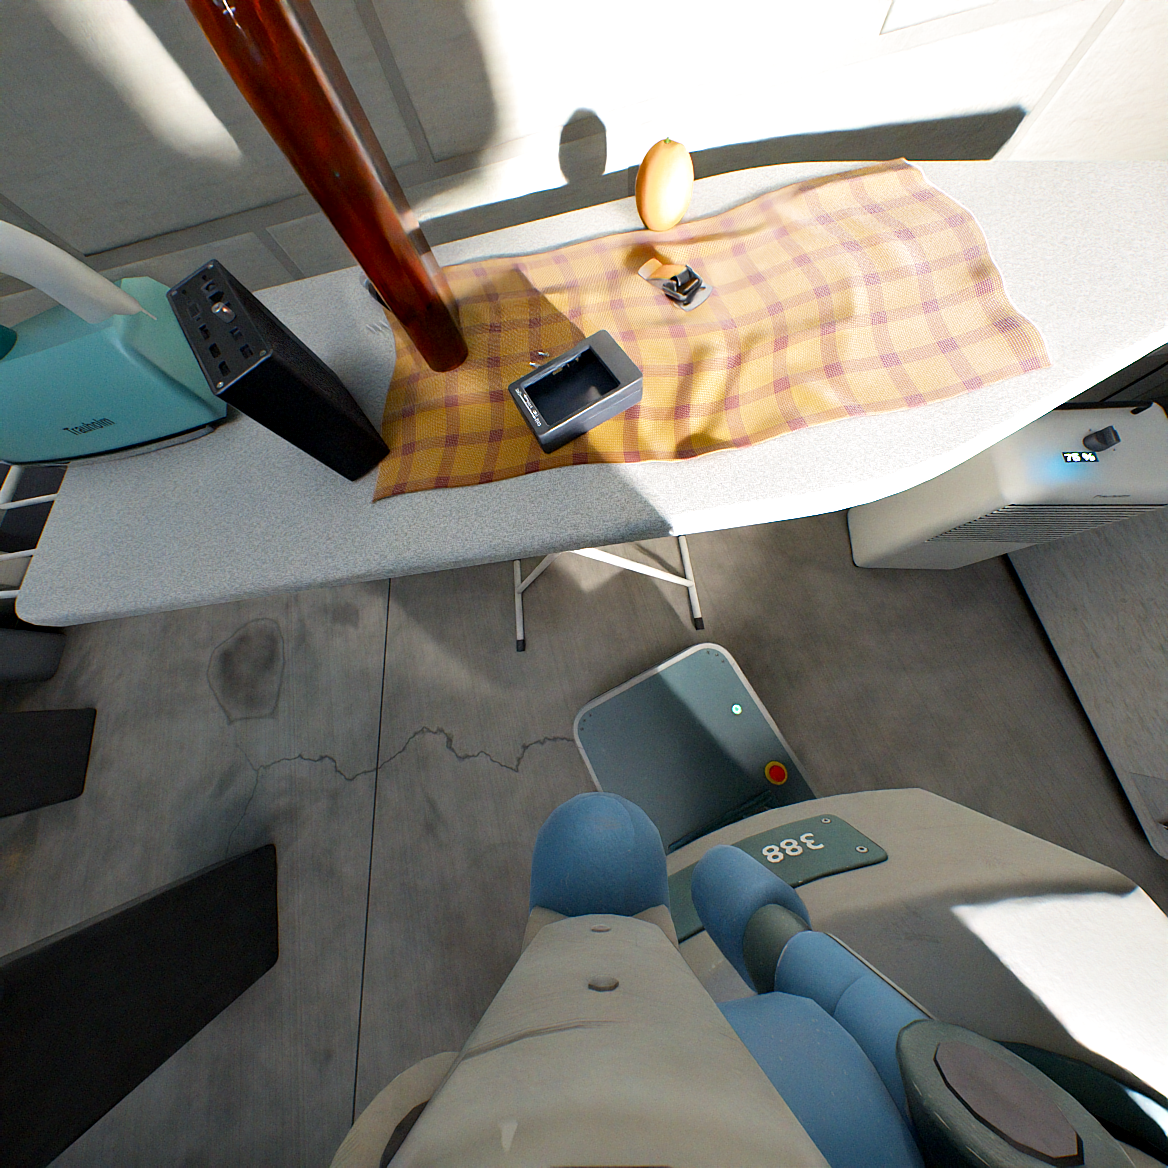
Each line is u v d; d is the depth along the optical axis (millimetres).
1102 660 789
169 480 299
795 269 267
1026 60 312
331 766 1089
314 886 999
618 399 236
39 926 1076
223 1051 918
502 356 284
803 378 238
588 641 1087
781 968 66
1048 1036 95
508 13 263
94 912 1065
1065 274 235
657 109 318
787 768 707
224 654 1256
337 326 325
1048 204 252
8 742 1067
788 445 228
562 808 58
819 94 318
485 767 1025
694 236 292
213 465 296
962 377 223
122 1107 915
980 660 927
